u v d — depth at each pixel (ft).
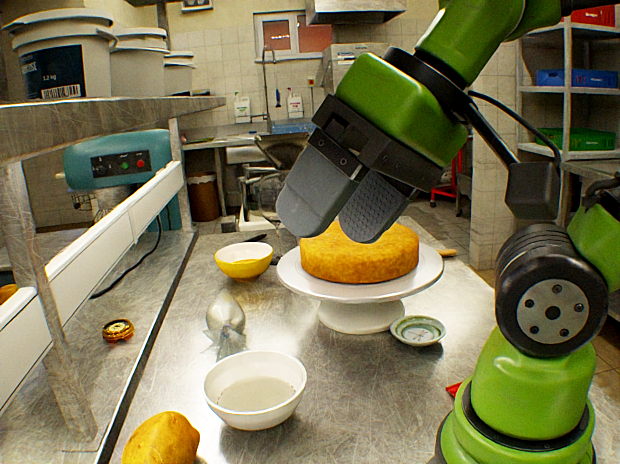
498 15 0.737
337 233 2.607
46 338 1.489
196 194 15.631
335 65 14.378
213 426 1.833
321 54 16.788
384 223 1.026
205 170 17.439
